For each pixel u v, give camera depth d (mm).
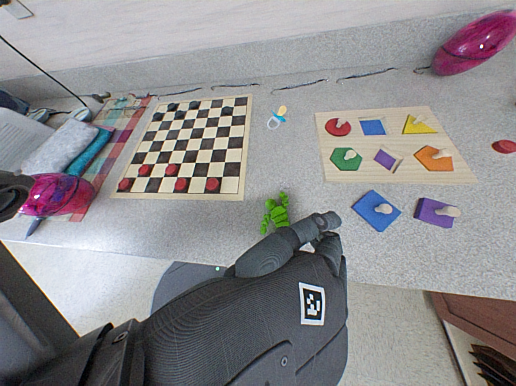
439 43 305
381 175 221
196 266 783
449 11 287
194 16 316
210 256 216
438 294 695
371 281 177
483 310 552
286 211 221
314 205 227
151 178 290
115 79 434
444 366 669
